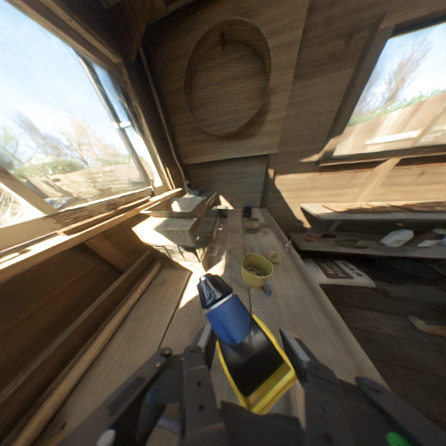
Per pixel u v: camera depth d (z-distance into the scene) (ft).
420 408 1.534
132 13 1.077
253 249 1.576
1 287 0.677
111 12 1.096
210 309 0.347
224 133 1.937
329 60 1.505
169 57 1.643
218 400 0.585
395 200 2.409
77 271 1.000
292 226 3.359
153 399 0.194
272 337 0.278
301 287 1.050
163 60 1.635
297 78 1.646
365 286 2.893
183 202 1.365
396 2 1.211
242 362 0.249
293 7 1.249
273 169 2.357
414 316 2.331
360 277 2.928
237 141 2.136
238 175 2.702
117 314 0.937
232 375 0.239
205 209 1.312
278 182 2.630
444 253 2.196
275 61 1.494
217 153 2.334
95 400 0.622
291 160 2.307
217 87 1.742
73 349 0.778
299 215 3.080
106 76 1.197
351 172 2.242
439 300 2.553
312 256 3.878
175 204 1.387
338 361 0.656
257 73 1.584
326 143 1.983
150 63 1.738
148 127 1.636
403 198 2.357
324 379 0.182
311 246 2.737
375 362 1.900
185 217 1.145
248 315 0.326
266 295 0.935
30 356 0.772
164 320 0.926
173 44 1.563
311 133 1.992
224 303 0.331
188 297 1.074
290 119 1.930
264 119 1.871
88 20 0.961
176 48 1.579
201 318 0.912
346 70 1.528
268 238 1.764
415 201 2.212
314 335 0.761
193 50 1.426
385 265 2.866
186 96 1.755
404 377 1.750
